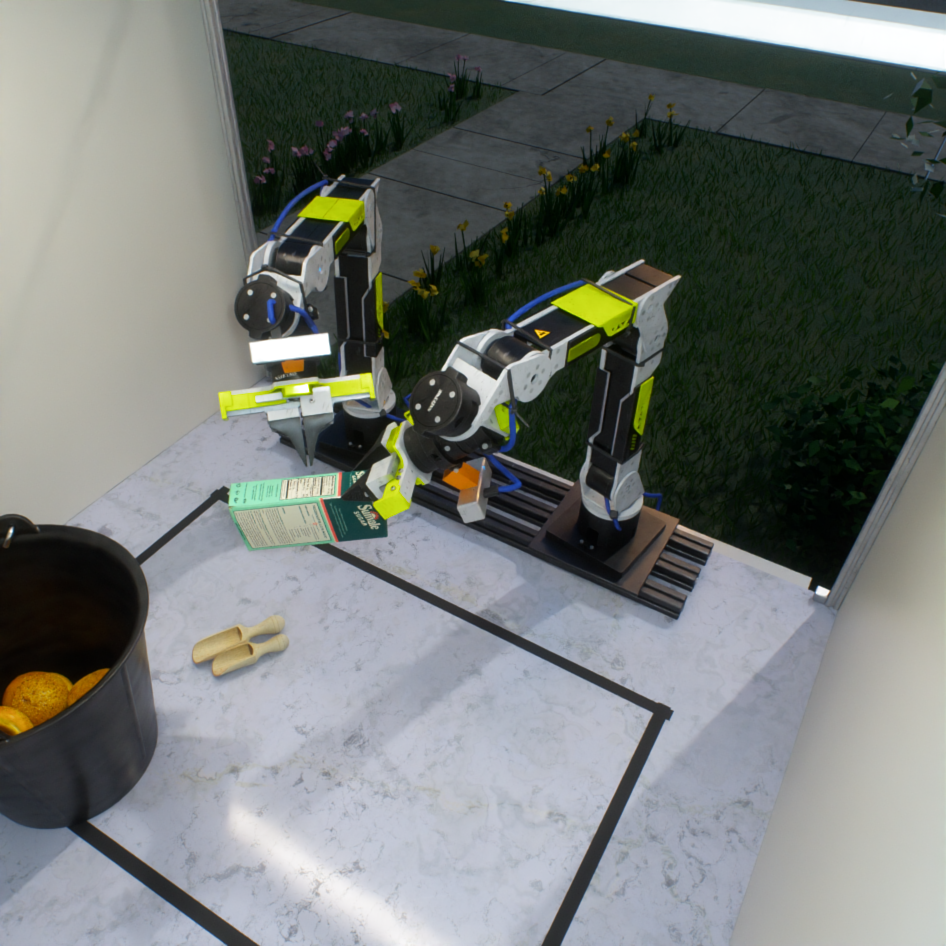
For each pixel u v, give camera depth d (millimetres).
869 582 996
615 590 1257
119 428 1382
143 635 935
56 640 1071
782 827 860
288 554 1310
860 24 366
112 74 1132
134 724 946
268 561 1299
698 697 1125
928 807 394
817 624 1222
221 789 1015
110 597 1014
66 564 1005
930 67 362
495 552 1321
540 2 435
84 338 1253
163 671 1142
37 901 913
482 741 1070
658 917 912
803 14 375
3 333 1132
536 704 1113
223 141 1350
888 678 628
